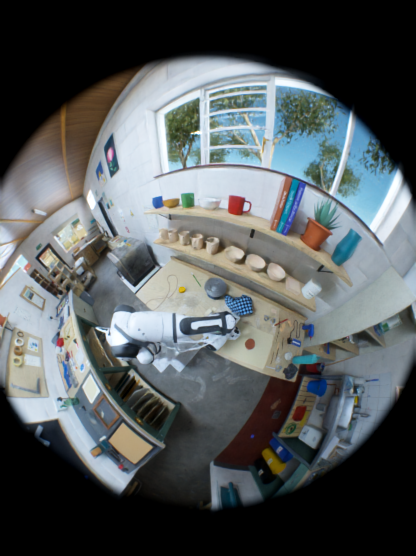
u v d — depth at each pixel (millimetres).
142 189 636
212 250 653
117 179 589
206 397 870
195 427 524
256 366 534
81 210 1623
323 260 232
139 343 243
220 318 373
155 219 878
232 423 542
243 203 355
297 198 179
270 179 264
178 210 488
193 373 1111
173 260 1247
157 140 255
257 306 851
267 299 840
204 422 588
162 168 484
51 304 590
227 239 692
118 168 436
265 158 226
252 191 364
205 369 1149
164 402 706
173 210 500
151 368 1111
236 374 1071
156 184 556
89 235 2492
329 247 272
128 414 252
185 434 423
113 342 213
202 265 1073
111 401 258
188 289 982
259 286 839
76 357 373
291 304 730
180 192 558
